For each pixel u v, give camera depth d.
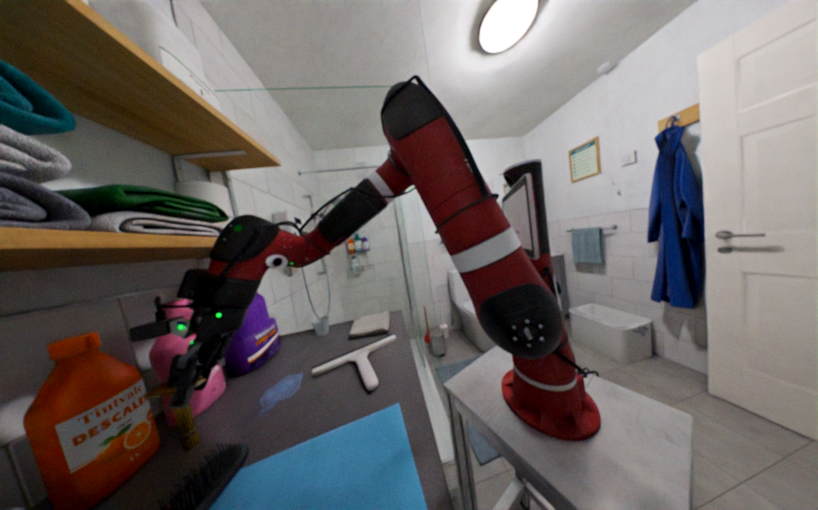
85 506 0.249
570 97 1.695
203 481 0.240
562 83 1.502
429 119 0.259
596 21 1.046
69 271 0.341
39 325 0.296
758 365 0.900
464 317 1.984
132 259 0.367
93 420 0.262
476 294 0.268
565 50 1.206
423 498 0.214
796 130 0.734
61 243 0.195
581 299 1.932
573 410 0.394
